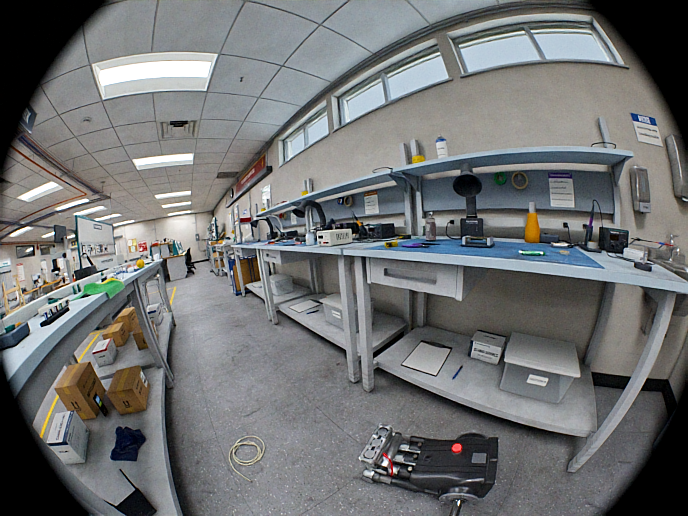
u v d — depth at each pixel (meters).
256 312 2.573
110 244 2.671
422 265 0.747
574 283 0.733
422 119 1.244
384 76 1.429
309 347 1.728
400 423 0.885
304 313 1.991
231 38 0.792
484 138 0.977
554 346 0.656
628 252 0.281
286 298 2.469
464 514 0.314
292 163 2.654
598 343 0.549
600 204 0.516
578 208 0.632
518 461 0.446
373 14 0.769
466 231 1.017
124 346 1.147
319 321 1.796
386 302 1.883
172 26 0.400
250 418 0.931
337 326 1.681
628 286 0.428
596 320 0.612
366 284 1.024
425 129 1.254
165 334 1.491
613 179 0.404
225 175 4.434
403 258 0.758
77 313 0.238
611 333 0.514
